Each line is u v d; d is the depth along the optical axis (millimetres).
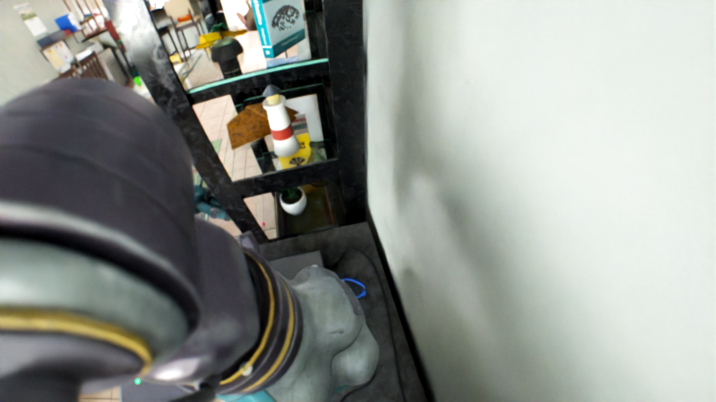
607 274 108
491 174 214
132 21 289
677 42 53
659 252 76
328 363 155
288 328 112
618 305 99
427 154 343
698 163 57
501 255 219
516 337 203
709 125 51
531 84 143
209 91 456
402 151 441
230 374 89
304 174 703
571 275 137
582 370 123
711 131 50
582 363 123
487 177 221
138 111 58
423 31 260
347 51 465
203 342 67
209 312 74
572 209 132
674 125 63
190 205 70
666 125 67
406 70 338
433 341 472
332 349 159
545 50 122
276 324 104
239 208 737
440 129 290
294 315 126
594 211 115
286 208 991
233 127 903
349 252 794
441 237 354
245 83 470
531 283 180
